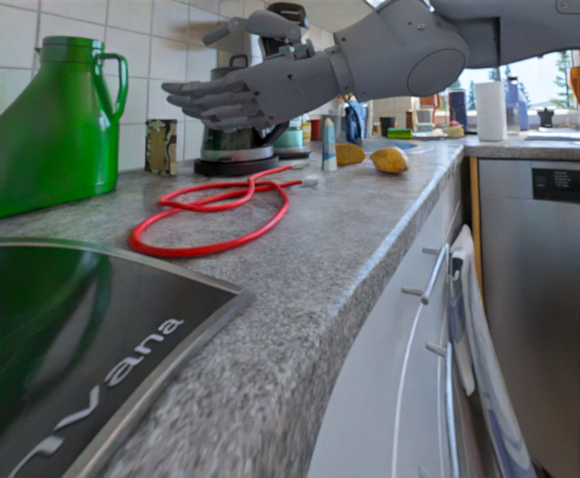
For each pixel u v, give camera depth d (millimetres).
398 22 315
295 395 158
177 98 328
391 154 622
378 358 313
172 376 162
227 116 332
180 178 608
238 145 650
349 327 214
